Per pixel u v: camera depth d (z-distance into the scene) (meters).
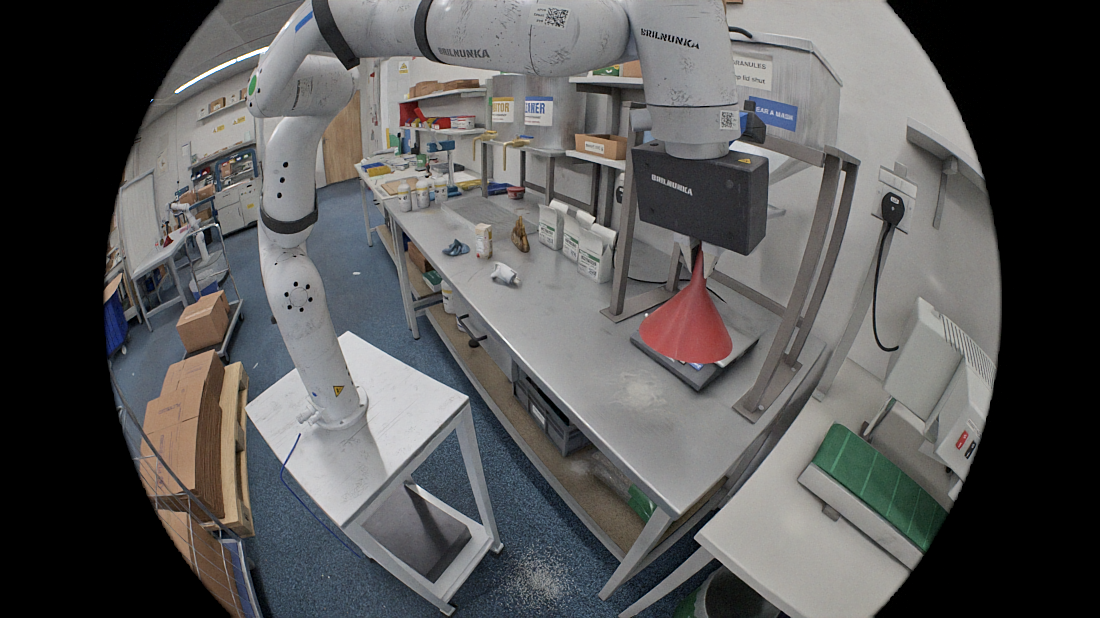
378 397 0.630
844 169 0.496
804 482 0.430
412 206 1.630
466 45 0.198
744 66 0.408
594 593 0.973
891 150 0.483
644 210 0.326
